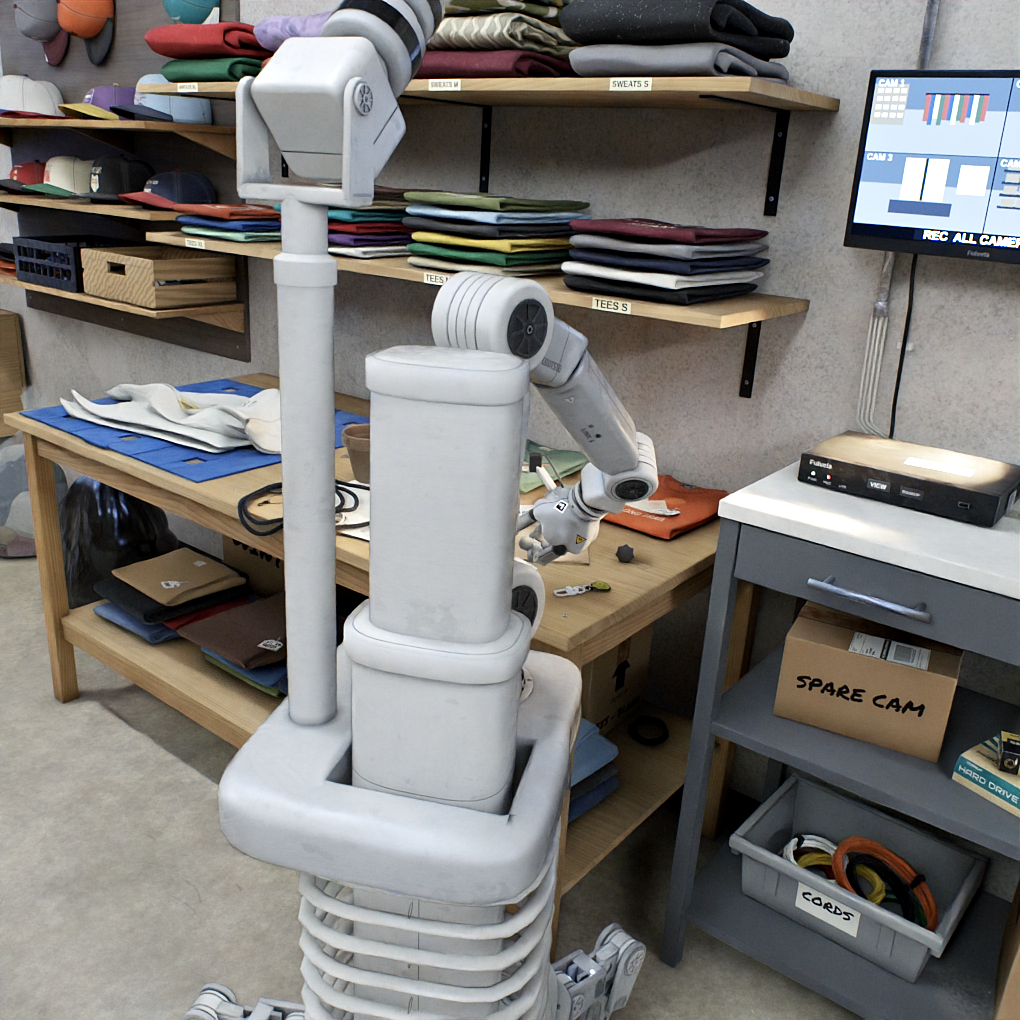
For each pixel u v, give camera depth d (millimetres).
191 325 2920
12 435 3672
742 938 1654
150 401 2168
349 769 1013
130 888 1865
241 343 2788
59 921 1773
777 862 1655
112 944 1730
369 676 910
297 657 1002
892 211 1519
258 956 1724
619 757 1959
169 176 2559
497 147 2096
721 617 1513
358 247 2000
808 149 1690
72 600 2922
